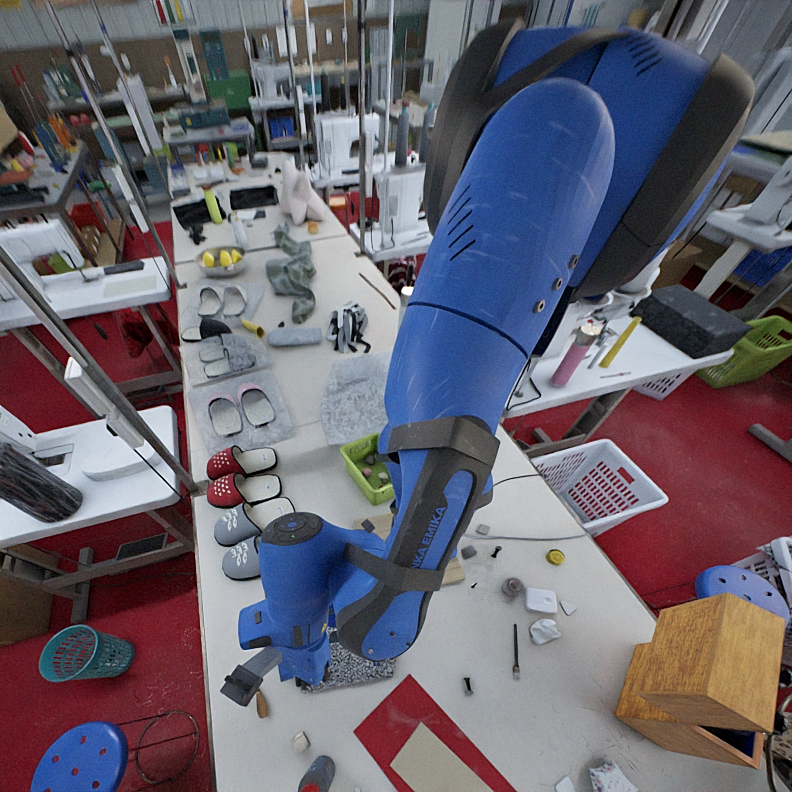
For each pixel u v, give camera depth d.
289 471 0.996
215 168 2.605
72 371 0.588
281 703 0.677
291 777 0.614
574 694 0.666
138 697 1.404
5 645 1.537
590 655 0.702
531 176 0.149
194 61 2.896
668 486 1.858
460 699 0.669
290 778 0.613
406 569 0.225
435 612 0.761
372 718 0.655
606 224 0.199
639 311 1.151
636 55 0.164
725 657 0.435
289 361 1.283
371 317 1.425
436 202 0.227
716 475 1.885
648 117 0.169
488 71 0.180
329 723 0.656
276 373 1.247
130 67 4.549
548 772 0.604
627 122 0.171
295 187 1.856
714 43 2.704
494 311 0.176
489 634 0.732
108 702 1.398
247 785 0.610
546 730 0.637
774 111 2.414
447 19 4.181
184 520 1.455
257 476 0.970
